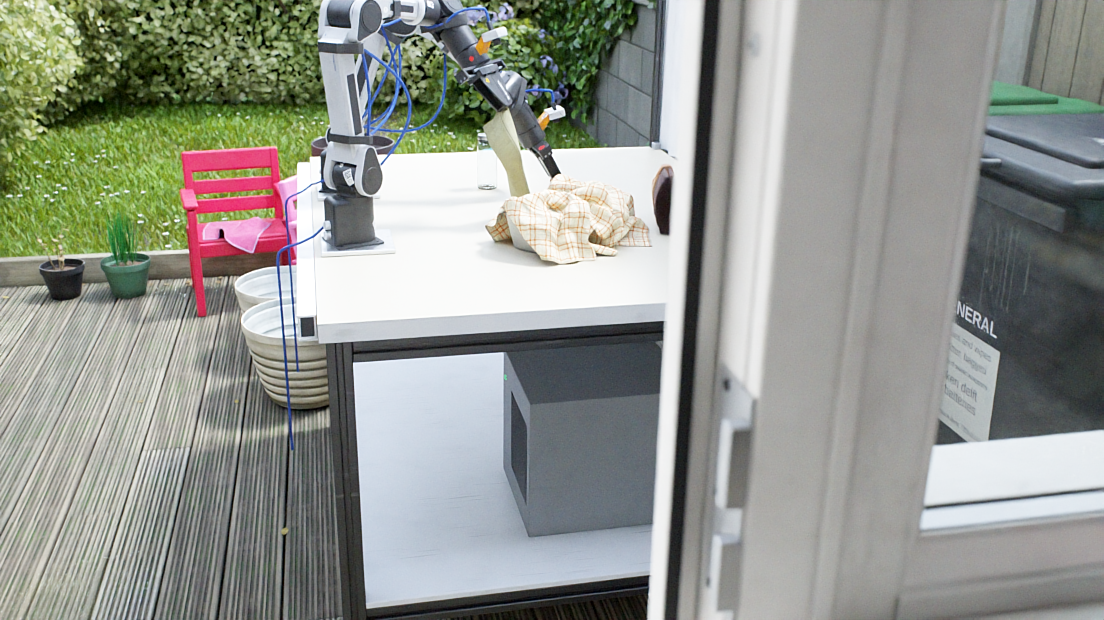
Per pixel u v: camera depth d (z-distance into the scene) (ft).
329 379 5.401
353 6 5.933
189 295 12.819
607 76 20.593
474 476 7.256
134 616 6.990
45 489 8.467
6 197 16.686
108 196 16.725
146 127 22.098
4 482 8.579
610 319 5.595
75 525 7.992
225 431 9.460
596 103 21.646
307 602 7.163
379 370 8.894
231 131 21.997
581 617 7.046
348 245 6.342
